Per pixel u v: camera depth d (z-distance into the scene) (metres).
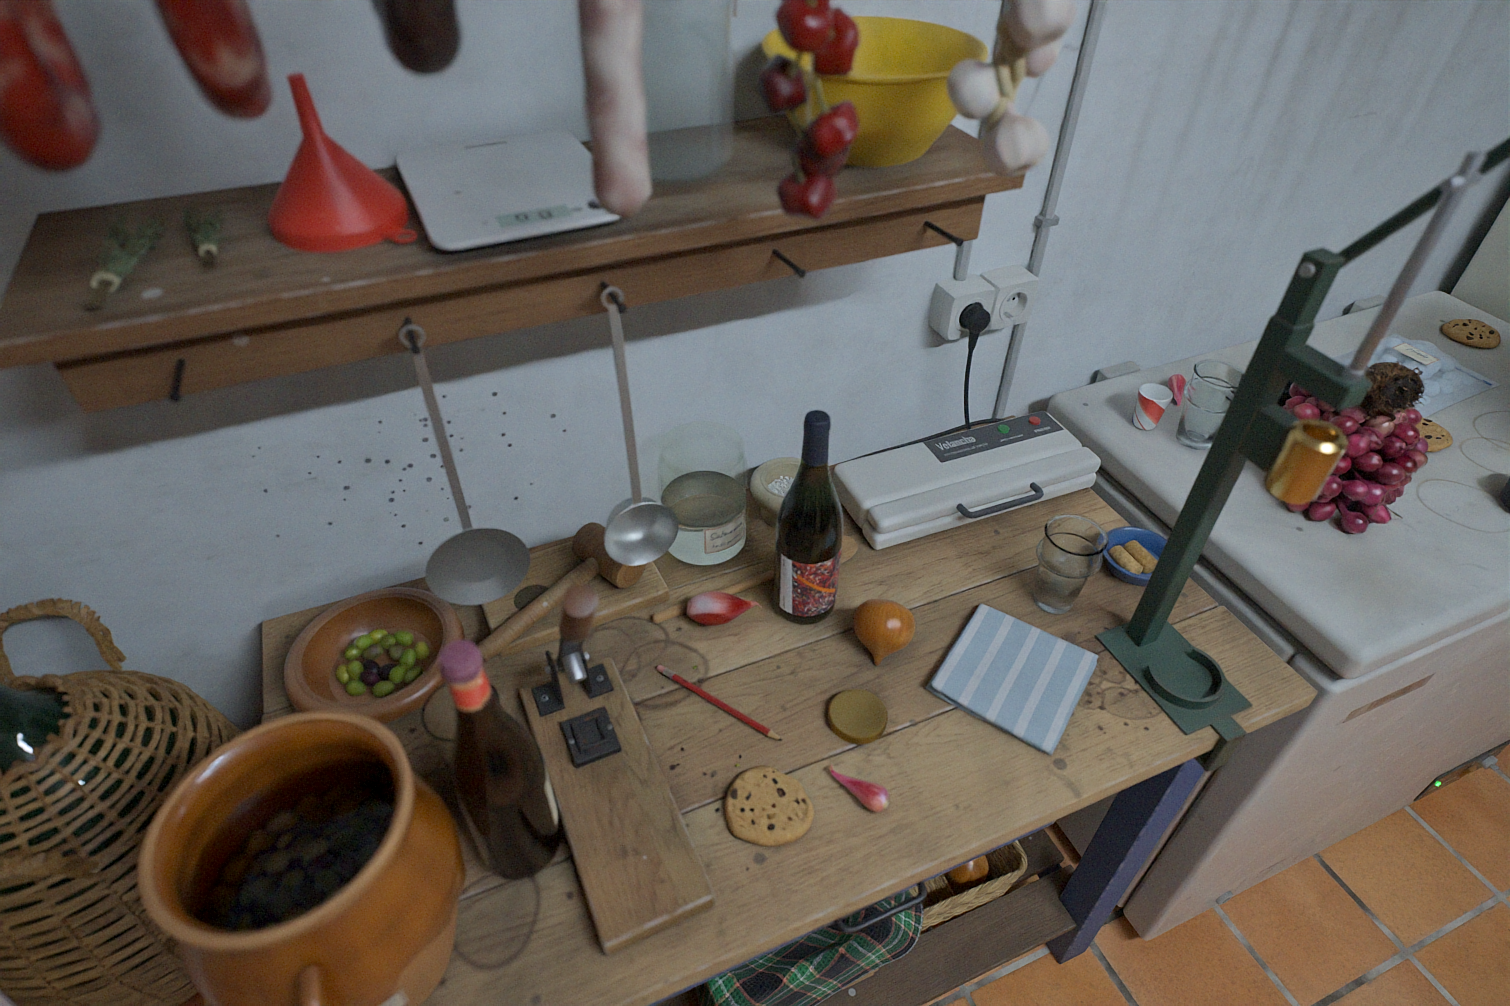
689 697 1.010
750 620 1.097
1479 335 1.521
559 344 1.039
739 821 0.883
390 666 1.004
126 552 0.983
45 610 0.935
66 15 0.685
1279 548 1.139
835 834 0.887
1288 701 1.015
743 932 0.814
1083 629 1.093
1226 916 1.639
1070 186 1.206
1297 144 1.336
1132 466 1.273
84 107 0.455
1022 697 1.003
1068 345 1.414
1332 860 1.722
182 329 0.640
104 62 0.712
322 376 0.947
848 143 0.605
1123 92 1.142
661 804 0.882
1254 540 1.150
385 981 0.646
